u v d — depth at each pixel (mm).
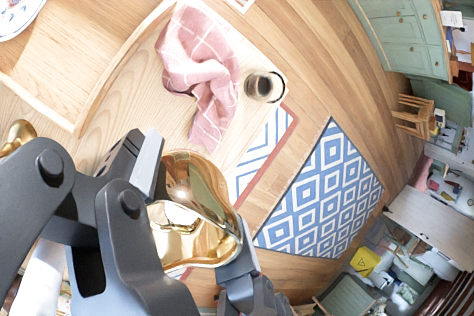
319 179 1784
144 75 324
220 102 382
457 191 3517
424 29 905
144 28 238
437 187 4106
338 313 2692
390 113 2027
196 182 76
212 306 1886
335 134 1674
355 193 2198
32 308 148
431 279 4376
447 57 901
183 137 399
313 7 1163
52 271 255
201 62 336
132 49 271
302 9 1140
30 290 176
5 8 109
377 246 3652
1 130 207
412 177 3263
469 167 2147
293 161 1574
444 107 1596
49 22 191
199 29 308
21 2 129
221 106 384
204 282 1673
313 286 2794
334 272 2955
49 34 201
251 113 442
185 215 347
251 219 1607
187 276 1553
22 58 187
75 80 262
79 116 268
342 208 2175
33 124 248
